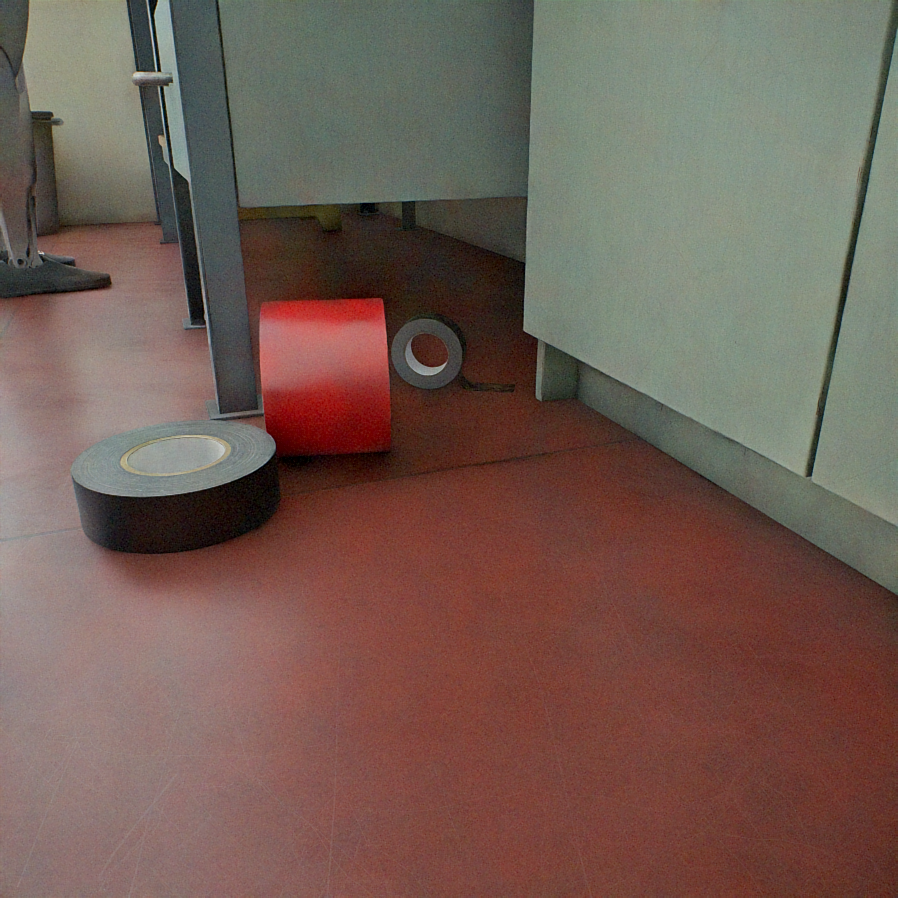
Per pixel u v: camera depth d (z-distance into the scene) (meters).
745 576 0.510
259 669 0.425
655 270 0.578
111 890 0.303
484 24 0.746
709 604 0.480
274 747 0.372
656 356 0.592
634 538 0.557
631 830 0.328
